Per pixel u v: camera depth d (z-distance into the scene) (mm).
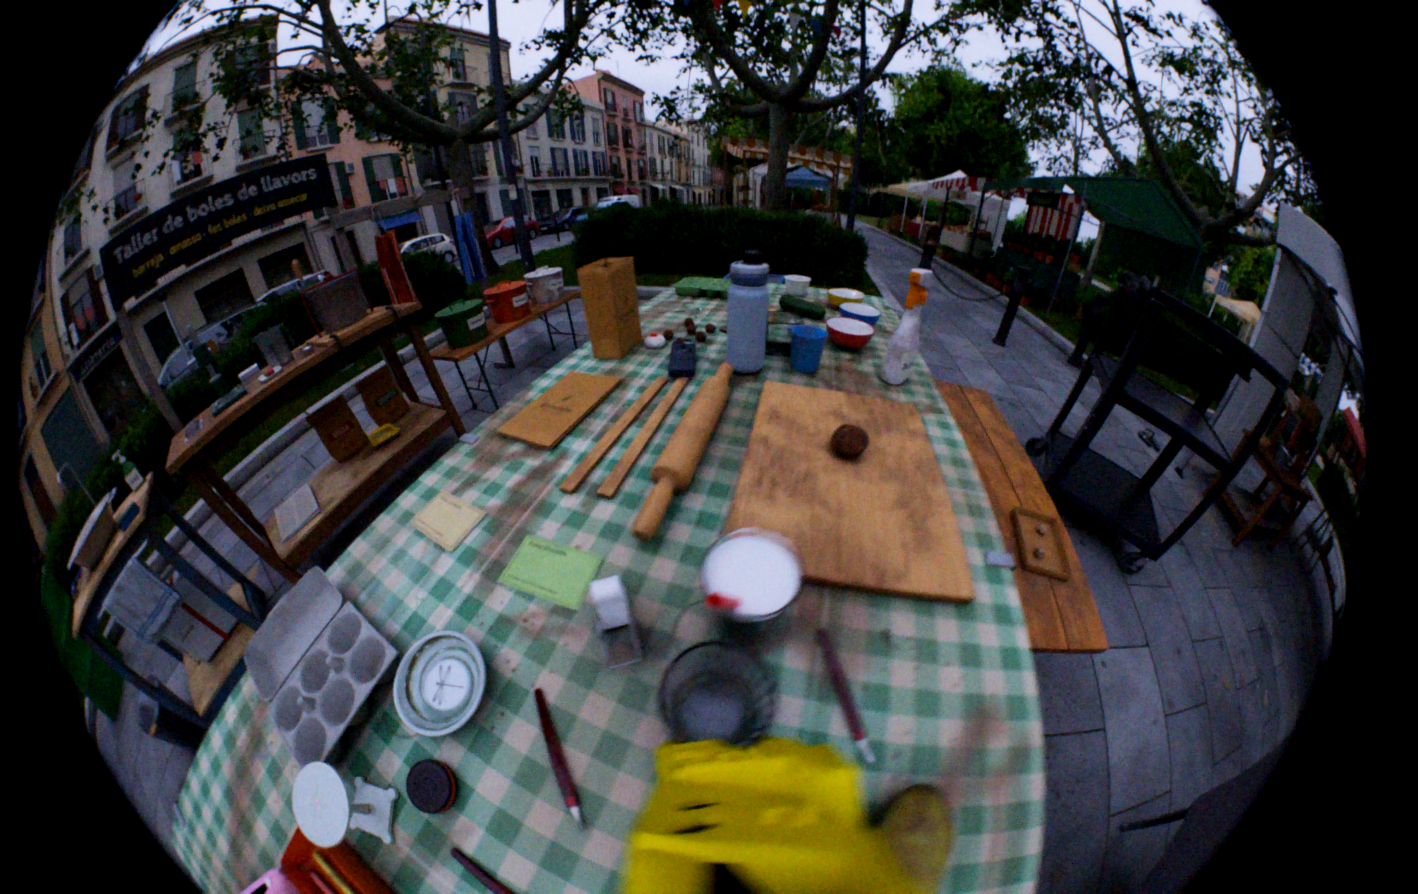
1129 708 402
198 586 390
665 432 500
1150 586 679
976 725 174
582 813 154
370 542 333
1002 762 143
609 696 227
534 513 382
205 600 445
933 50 7088
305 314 1969
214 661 407
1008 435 868
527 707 215
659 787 73
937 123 13065
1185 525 521
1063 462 934
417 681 209
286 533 809
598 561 330
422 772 149
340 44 1284
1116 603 696
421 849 104
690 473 388
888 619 265
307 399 2016
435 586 297
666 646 262
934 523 326
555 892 103
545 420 524
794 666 243
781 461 419
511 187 2650
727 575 224
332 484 1052
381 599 275
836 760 87
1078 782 328
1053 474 1032
